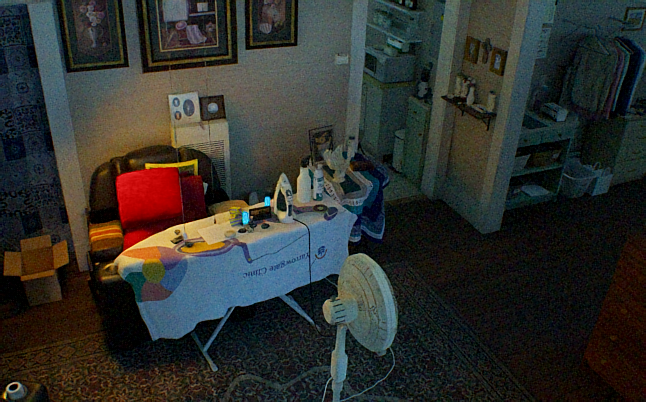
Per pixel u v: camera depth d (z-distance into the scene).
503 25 4.437
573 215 5.441
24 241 4.250
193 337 3.832
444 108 5.149
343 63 4.516
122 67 3.855
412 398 3.465
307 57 4.400
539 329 4.036
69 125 3.905
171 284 3.158
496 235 5.096
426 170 5.592
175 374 3.573
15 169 4.106
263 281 3.463
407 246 4.906
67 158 4.006
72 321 3.960
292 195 3.424
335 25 4.366
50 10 3.523
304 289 4.352
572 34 5.363
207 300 3.312
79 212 4.229
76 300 4.156
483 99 4.821
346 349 3.815
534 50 4.347
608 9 5.399
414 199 5.608
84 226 4.297
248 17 4.042
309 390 3.500
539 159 5.343
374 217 4.396
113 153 4.145
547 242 5.019
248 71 4.264
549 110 5.260
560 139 5.232
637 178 6.144
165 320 3.282
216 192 4.153
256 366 3.658
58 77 3.730
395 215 5.343
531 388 3.557
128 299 3.494
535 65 5.090
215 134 4.255
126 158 3.824
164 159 3.868
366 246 4.688
